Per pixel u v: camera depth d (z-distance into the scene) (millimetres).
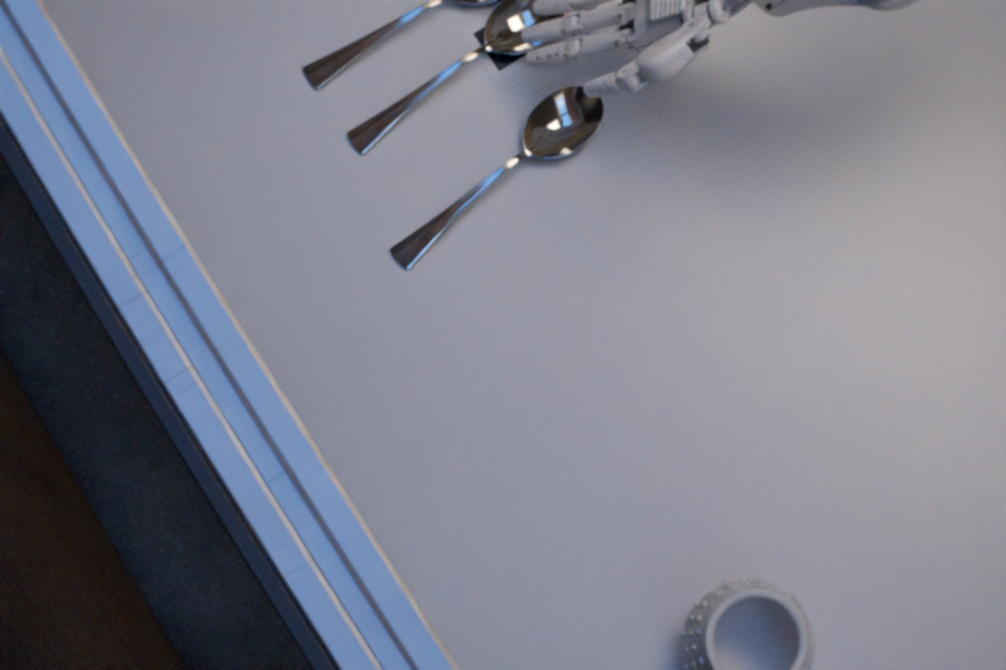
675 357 1368
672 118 1411
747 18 1429
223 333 588
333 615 567
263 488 577
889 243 1387
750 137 1407
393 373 1366
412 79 1419
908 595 1326
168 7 1435
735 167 1401
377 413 1359
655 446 1353
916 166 1401
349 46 1417
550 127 1407
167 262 594
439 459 1351
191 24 1431
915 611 1323
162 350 587
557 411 1359
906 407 1358
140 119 1413
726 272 1382
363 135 1404
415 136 1408
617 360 1368
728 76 1418
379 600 568
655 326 1373
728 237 1389
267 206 1396
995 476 1346
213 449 580
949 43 1424
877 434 1354
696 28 1248
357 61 1423
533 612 1325
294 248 1389
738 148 1405
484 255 1387
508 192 1398
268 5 1434
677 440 1354
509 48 1416
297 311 1377
